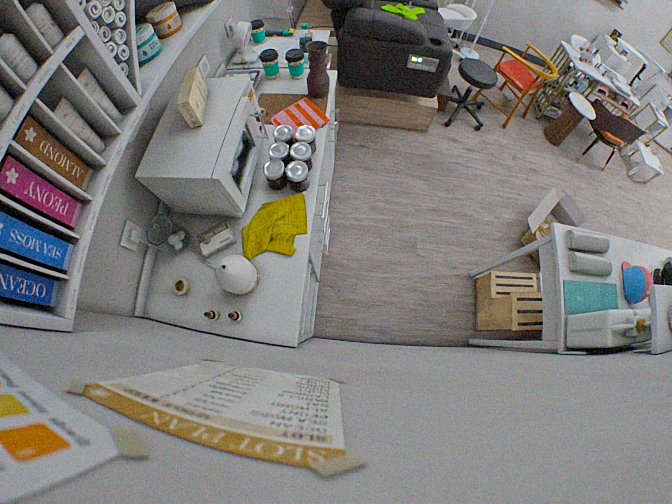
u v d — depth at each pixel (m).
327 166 1.397
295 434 0.169
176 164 0.659
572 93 1.748
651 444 0.074
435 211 1.934
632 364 0.358
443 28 1.451
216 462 0.110
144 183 0.687
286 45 1.212
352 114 2.058
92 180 0.324
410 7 1.465
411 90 1.668
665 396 0.134
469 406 0.263
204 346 0.527
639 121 1.866
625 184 2.154
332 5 1.189
